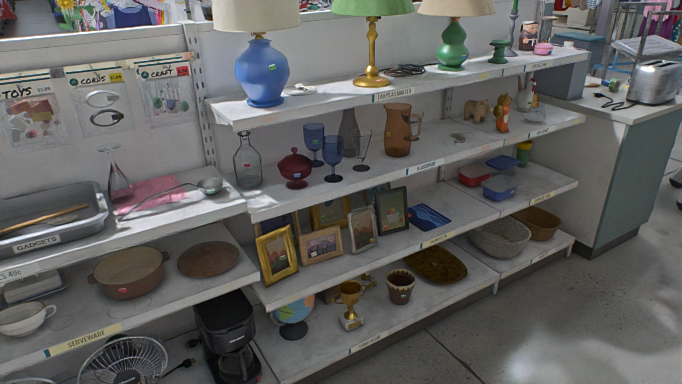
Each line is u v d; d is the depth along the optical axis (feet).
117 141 5.199
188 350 6.297
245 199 5.322
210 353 5.927
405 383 6.339
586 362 6.598
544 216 8.745
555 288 8.040
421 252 8.216
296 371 5.945
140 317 4.631
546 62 6.989
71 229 4.179
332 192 5.497
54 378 5.886
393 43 6.674
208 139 5.687
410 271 7.077
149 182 5.377
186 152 5.669
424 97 7.389
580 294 7.889
